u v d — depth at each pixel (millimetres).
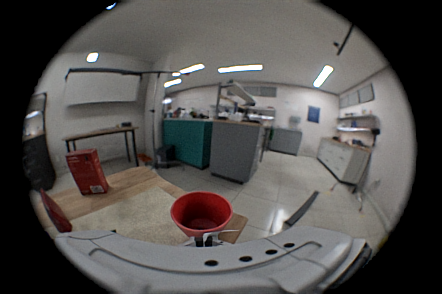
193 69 2507
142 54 1303
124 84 1225
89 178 182
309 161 2541
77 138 548
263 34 825
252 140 1169
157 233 161
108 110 1277
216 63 2199
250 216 835
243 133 1199
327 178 1499
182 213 191
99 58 545
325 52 634
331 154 1866
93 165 190
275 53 1327
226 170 1424
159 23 488
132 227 152
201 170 1715
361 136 1095
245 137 1199
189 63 2175
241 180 1350
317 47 628
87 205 138
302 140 3075
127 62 1103
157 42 1017
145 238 137
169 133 1865
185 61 2040
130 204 223
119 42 570
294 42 782
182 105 5227
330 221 553
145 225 172
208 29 837
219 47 1428
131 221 168
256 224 734
